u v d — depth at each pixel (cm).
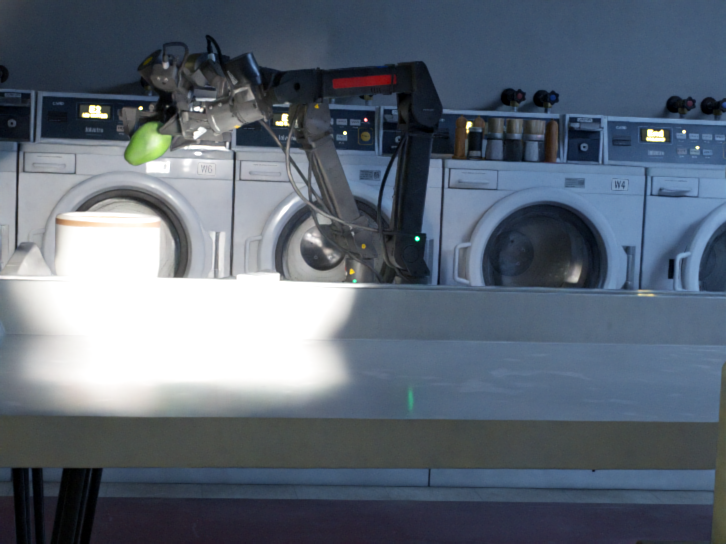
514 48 600.2
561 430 185.5
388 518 472.4
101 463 176.2
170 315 246.6
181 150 495.6
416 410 188.1
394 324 252.6
